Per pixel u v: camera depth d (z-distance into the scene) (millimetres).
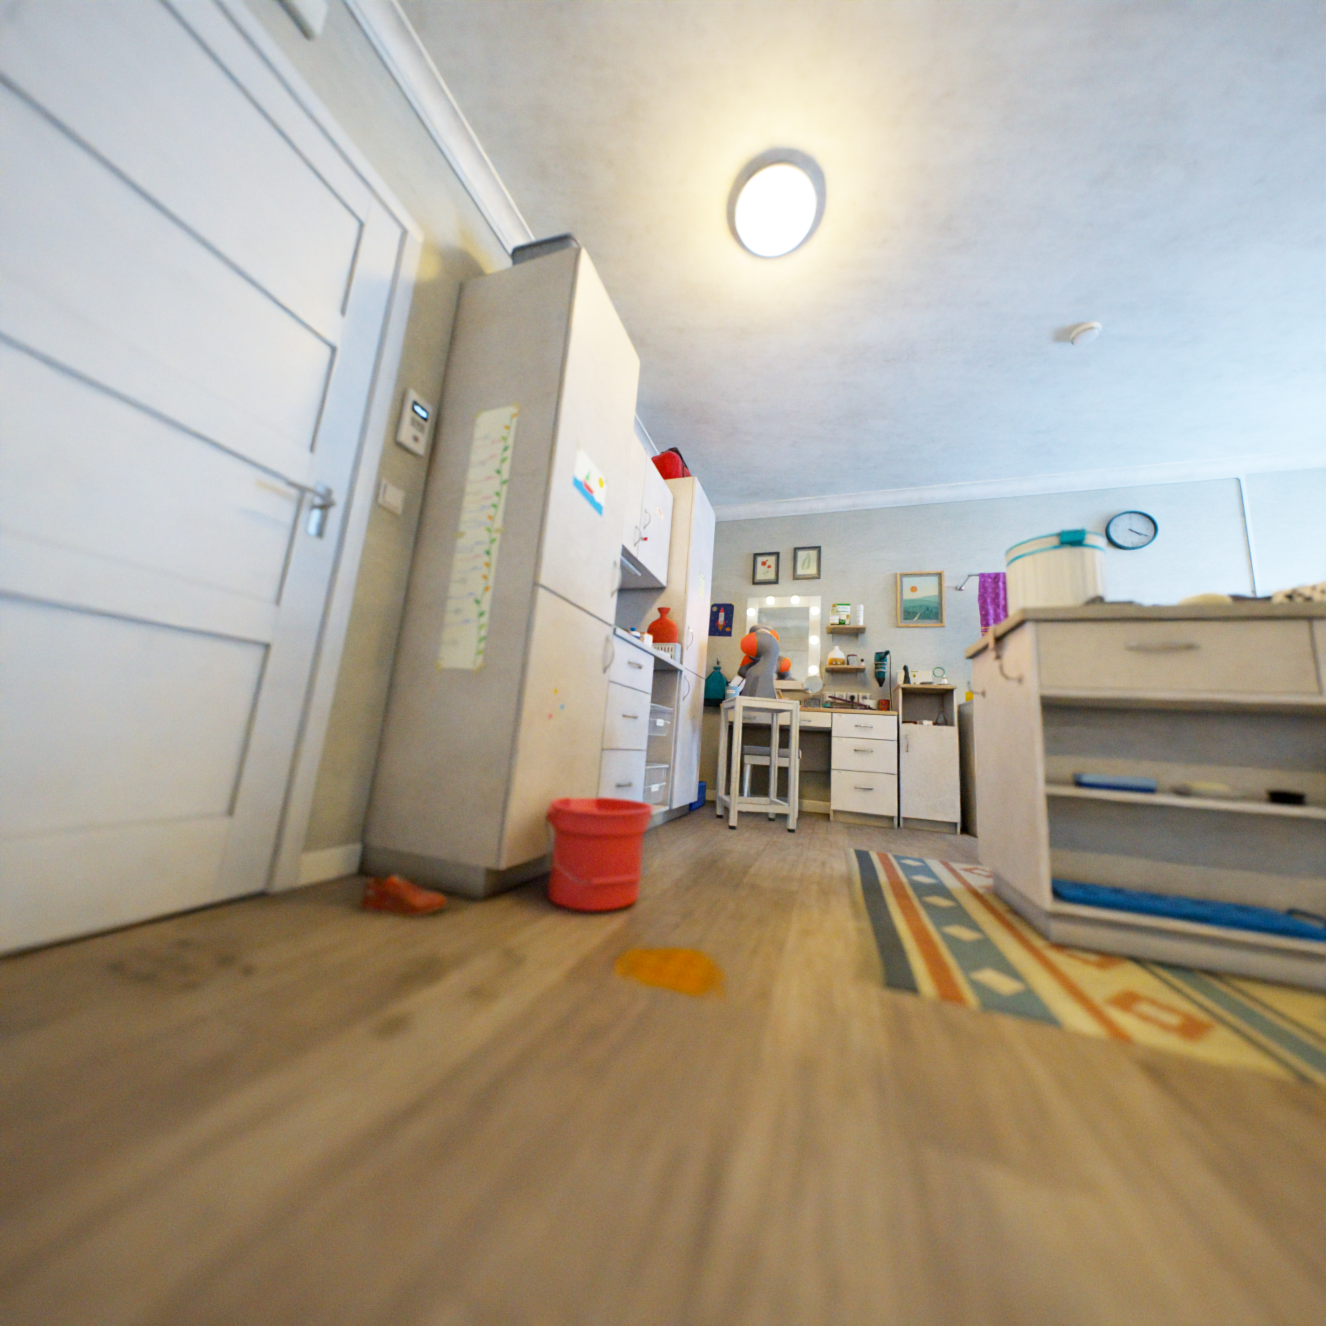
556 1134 536
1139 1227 476
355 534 1370
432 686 1436
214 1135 503
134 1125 508
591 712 1691
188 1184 449
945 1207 482
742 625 4009
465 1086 597
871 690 3588
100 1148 479
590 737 1687
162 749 1004
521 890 1340
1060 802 1450
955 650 3455
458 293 1741
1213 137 1552
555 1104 579
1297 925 1089
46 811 857
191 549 1044
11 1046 608
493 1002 784
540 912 1188
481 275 1853
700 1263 414
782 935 1155
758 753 3276
